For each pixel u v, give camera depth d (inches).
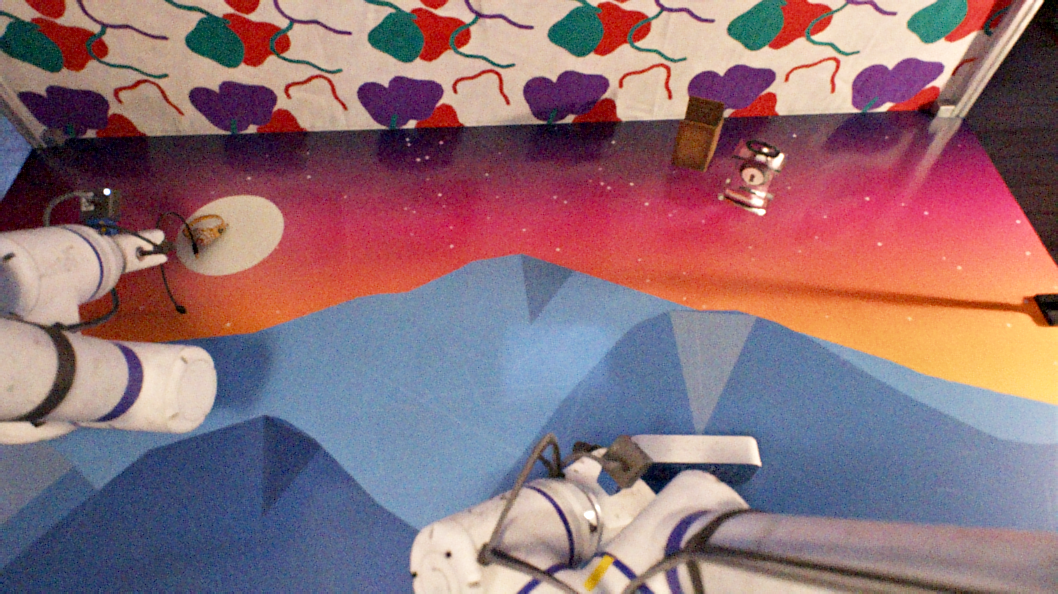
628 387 39.42
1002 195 47.75
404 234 46.58
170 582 33.59
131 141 52.53
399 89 49.89
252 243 46.32
